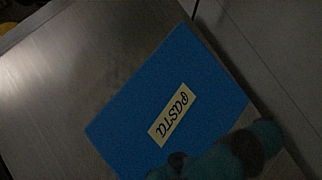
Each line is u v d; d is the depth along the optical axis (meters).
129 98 0.170
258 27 0.305
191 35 0.190
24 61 0.232
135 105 0.170
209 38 0.447
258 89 0.395
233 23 0.349
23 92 0.224
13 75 0.227
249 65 0.377
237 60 0.401
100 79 0.237
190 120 0.173
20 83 0.226
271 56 0.315
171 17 0.267
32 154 0.212
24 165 0.209
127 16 0.260
